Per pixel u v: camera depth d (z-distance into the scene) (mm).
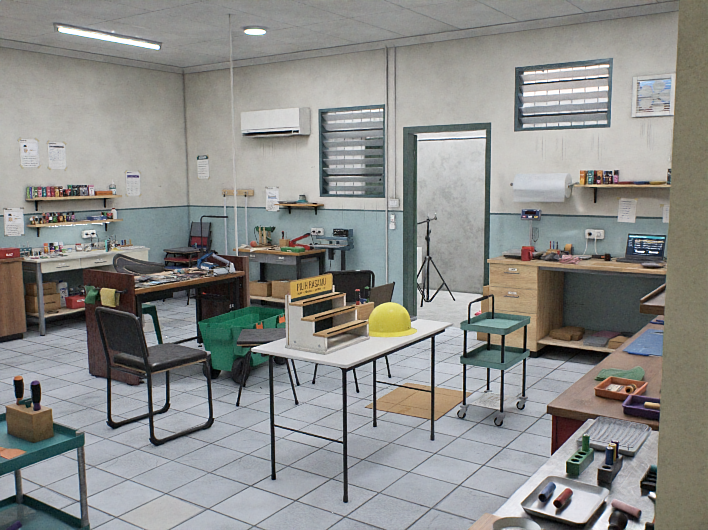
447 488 3578
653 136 5991
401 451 4061
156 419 4631
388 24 6551
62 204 7802
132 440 4265
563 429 2267
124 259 7422
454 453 4026
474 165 9211
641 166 6071
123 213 8480
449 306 8517
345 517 3283
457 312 8142
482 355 4715
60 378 5595
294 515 3306
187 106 9138
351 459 3953
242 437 4299
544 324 6177
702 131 408
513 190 6750
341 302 3818
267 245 8269
